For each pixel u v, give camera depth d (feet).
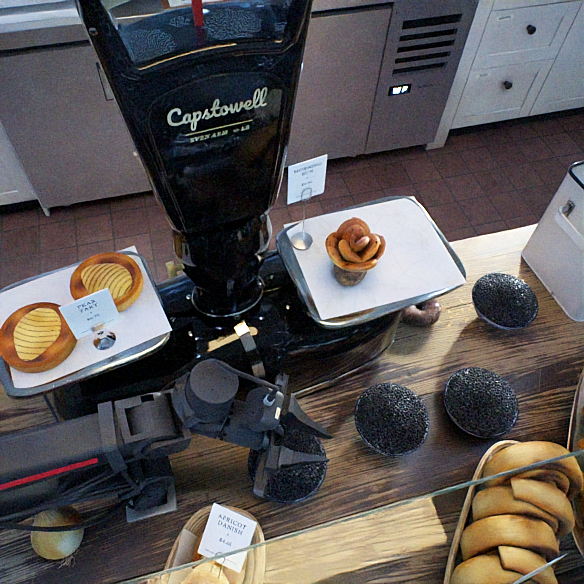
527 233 4.004
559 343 3.471
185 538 2.520
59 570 2.673
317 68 6.491
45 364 2.263
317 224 3.009
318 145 7.498
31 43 5.368
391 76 6.876
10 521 2.134
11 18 5.262
